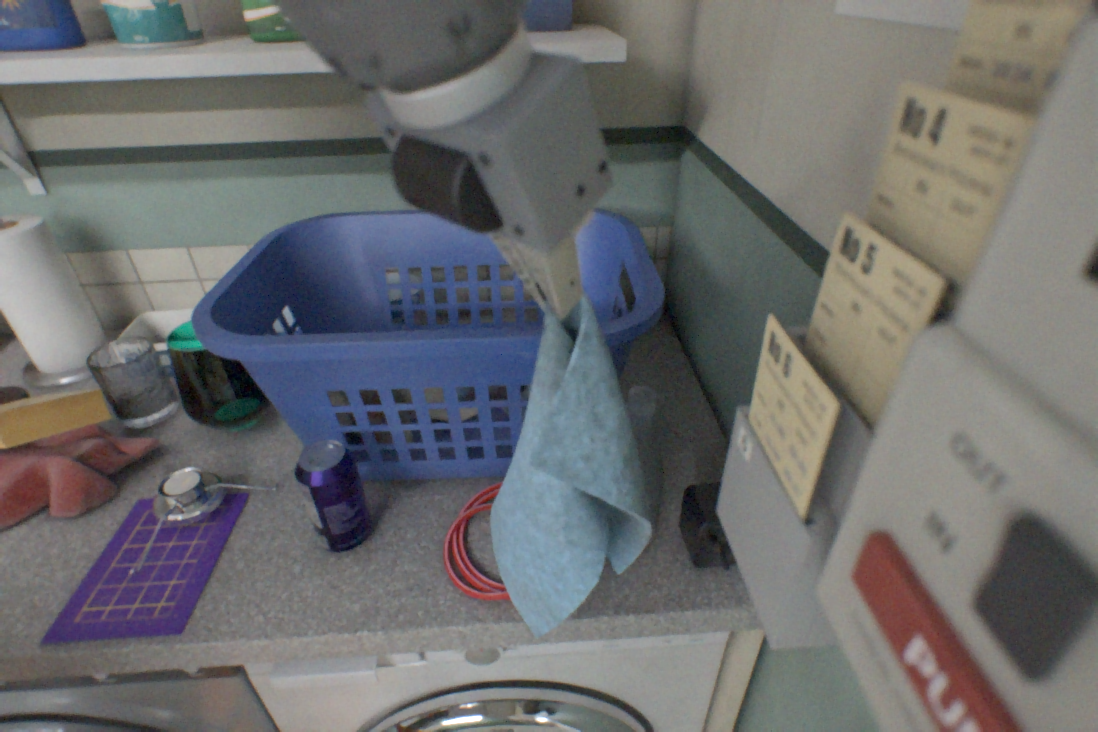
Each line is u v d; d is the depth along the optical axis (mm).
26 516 676
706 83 795
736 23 681
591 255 833
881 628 218
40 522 677
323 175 924
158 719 756
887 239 274
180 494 653
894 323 269
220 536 653
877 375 283
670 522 657
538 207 258
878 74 424
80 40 697
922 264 250
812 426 295
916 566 209
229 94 853
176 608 580
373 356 550
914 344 205
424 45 202
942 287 239
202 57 613
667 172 952
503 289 1052
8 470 740
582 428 398
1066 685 152
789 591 330
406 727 743
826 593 274
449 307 883
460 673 735
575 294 377
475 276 864
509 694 740
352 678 672
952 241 248
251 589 599
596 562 441
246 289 680
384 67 209
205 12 795
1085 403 155
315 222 814
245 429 811
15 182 904
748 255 679
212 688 722
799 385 307
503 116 233
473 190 260
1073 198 155
